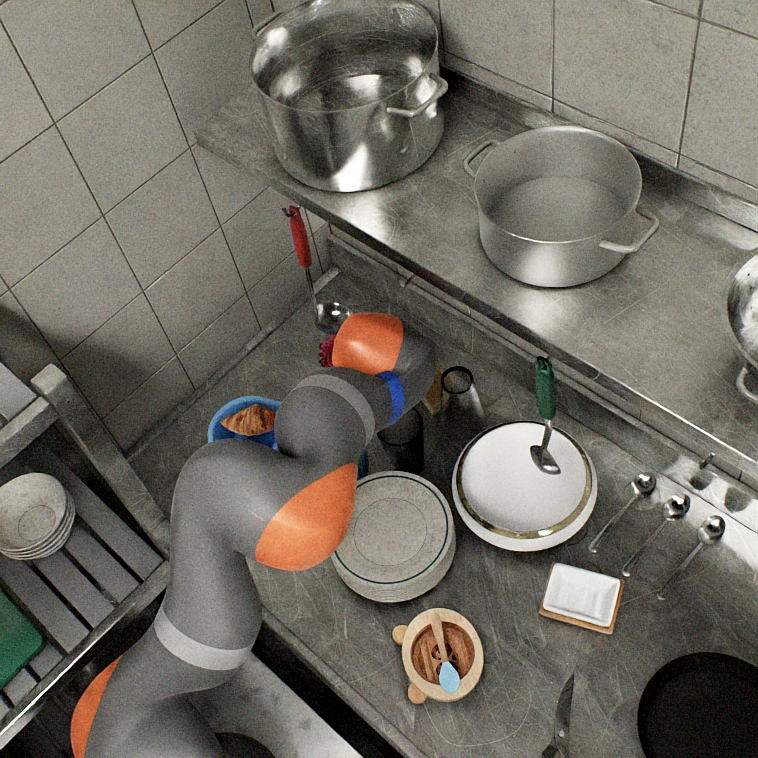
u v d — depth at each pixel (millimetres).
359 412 1353
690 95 1155
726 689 1534
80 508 1637
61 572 1572
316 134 1289
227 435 1938
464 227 1300
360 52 1478
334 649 1676
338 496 1225
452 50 1412
